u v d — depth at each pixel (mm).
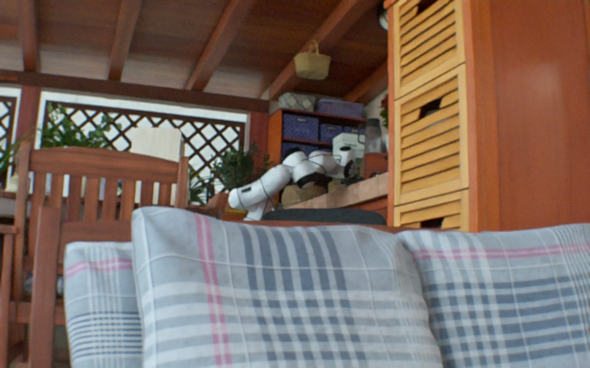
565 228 940
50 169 1907
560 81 1383
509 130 1309
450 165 1355
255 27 4105
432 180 1426
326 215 2431
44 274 856
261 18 3989
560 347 821
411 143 1526
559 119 1363
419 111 1520
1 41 4197
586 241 931
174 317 663
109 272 798
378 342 722
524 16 1378
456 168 1347
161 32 4161
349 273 770
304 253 763
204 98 4802
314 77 4080
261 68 4722
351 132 4881
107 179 1962
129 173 1973
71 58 4511
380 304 764
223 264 715
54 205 1921
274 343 664
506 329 842
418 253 893
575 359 812
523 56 1356
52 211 888
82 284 785
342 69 4727
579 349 820
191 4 3813
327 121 4976
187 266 689
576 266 892
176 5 3821
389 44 1674
